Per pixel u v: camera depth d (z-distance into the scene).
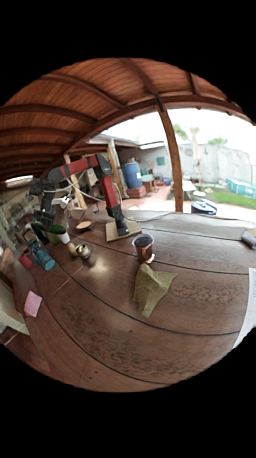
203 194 2.560
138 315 0.238
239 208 1.488
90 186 4.464
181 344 0.106
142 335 0.175
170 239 0.492
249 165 1.418
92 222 0.865
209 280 0.243
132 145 3.933
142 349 0.131
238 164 1.981
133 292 0.316
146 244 0.445
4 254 2.643
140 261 0.419
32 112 0.433
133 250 0.500
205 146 2.765
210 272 0.266
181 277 0.306
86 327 0.217
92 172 4.333
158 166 4.839
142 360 0.095
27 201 4.637
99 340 0.174
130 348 0.141
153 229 0.601
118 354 0.125
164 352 0.102
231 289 0.160
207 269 0.283
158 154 4.430
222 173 2.938
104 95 0.586
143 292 0.285
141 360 0.095
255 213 1.027
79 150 3.177
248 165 1.477
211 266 0.284
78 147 2.575
